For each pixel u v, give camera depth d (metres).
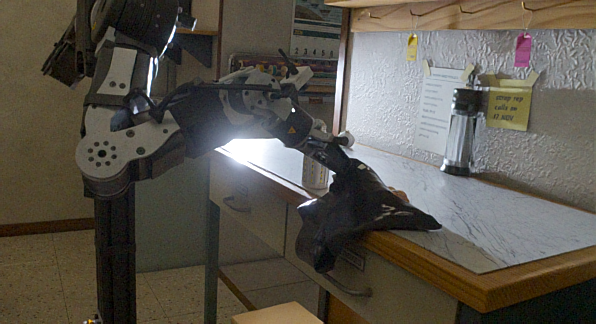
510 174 1.037
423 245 0.641
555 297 0.646
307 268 0.896
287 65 0.692
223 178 1.244
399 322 0.680
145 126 0.574
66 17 2.798
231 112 2.564
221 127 0.619
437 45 1.206
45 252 2.705
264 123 0.693
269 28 2.567
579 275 0.615
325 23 2.716
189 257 2.663
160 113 0.567
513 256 0.618
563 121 0.925
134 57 0.610
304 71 0.693
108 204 0.835
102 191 0.583
